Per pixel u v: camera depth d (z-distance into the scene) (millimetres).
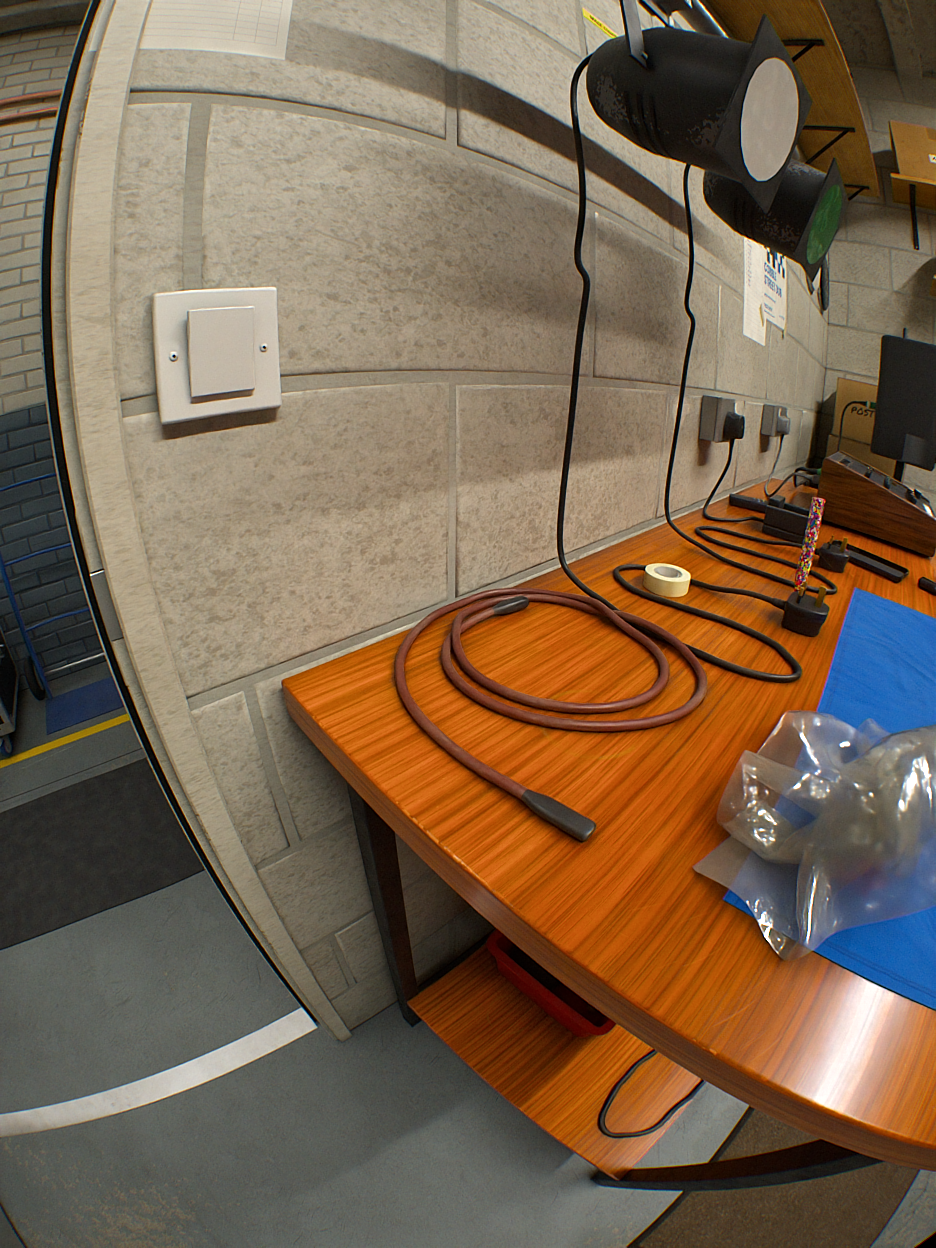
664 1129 384
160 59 149
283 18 176
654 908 197
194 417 276
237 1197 322
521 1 268
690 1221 241
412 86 269
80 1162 256
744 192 378
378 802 292
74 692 1701
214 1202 295
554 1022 609
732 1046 122
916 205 1004
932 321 1222
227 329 262
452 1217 340
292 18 180
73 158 156
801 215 342
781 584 550
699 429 806
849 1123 62
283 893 479
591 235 467
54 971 677
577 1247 247
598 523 653
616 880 216
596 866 225
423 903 695
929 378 944
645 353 608
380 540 421
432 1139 506
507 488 507
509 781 273
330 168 269
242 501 327
